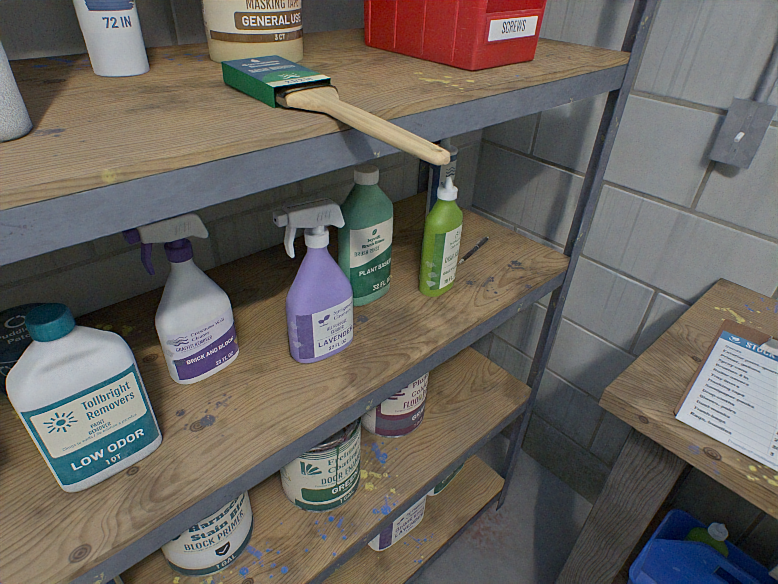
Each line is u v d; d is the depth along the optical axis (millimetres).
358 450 973
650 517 858
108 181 360
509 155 1343
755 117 877
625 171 1124
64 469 550
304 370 755
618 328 1283
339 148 489
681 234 1082
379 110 501
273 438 652
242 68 525
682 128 1006
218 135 423
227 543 866
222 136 422
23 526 546
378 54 742
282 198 1024
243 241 1008
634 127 1075
